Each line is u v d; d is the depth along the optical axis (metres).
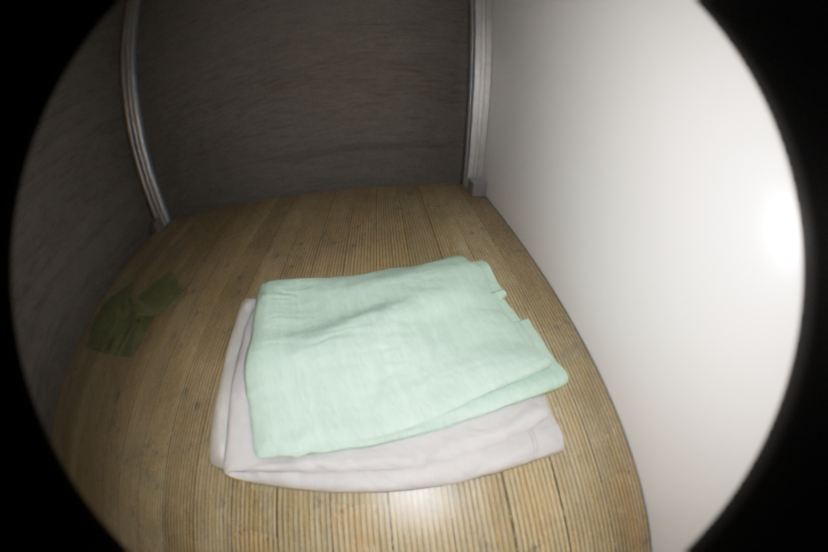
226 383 0.225
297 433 0.184
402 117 0.723
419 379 0.233
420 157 0.815
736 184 0.062
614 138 0.194
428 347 0.264
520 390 0.220
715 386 0.080
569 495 0.147
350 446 0.183
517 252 0.435
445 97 0.687
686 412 0.105
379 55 0.585
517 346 0.274
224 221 0.552
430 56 0.596
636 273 0.196
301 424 0.193
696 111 0.079
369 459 0.178
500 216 0.533
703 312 0.109
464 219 0.519
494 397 0.216
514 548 0.116
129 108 0.309
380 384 0.231
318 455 0.181
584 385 0.239
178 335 0.287
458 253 0.432
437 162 0.830
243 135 0.682
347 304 0.309
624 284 0.214
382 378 0.235
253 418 0.187
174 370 0.242
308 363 0.232
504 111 0.436
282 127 0.694
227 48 0.467
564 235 0.324
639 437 0.156
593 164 0.240
